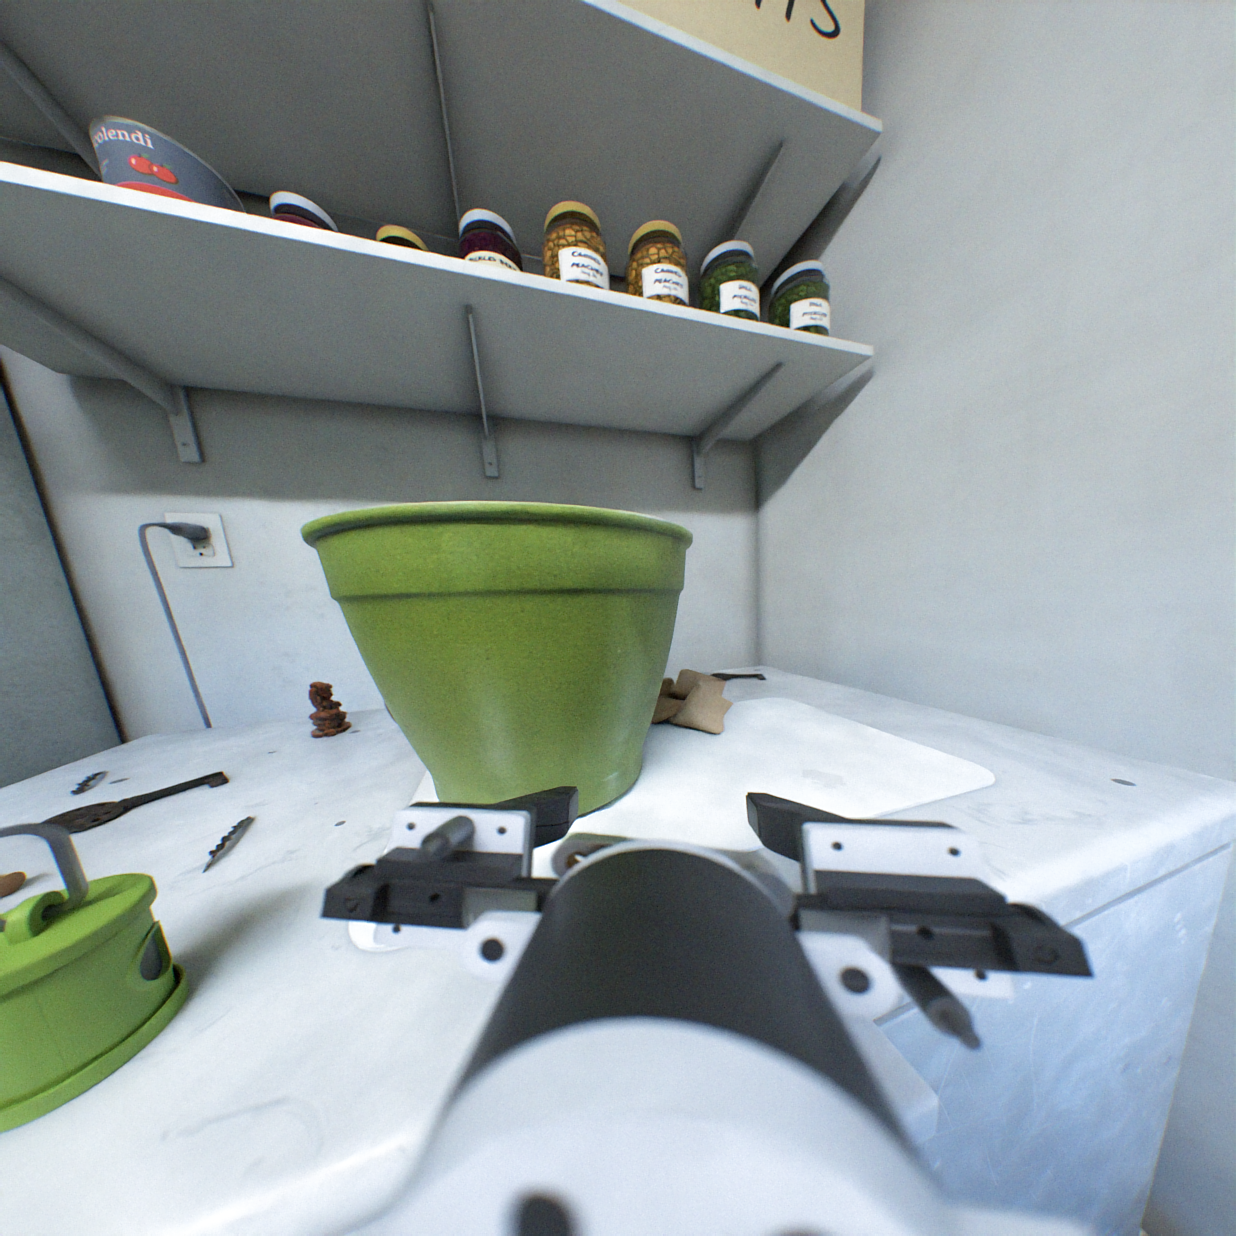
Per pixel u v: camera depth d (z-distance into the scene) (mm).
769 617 874
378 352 489
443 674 205
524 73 425
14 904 216
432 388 574
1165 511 337
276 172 509
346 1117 119
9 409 504
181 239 332
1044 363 398
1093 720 396
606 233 614
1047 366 396
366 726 517
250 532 599
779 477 789
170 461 559
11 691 461
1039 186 386
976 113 425
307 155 492
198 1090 127
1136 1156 320
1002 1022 212
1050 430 400
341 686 670
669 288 475
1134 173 331
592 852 86
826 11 463
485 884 95
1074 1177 282
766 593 874
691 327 468
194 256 348
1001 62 401
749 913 60
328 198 544
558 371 546
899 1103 126
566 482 736
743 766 342
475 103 448
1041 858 217
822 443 676
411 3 372
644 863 71
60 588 525
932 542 523
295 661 643
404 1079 128
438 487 670
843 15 469
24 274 358
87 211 306
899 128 500
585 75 428
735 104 459
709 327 469
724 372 566
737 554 876
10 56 390
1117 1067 276
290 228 334
